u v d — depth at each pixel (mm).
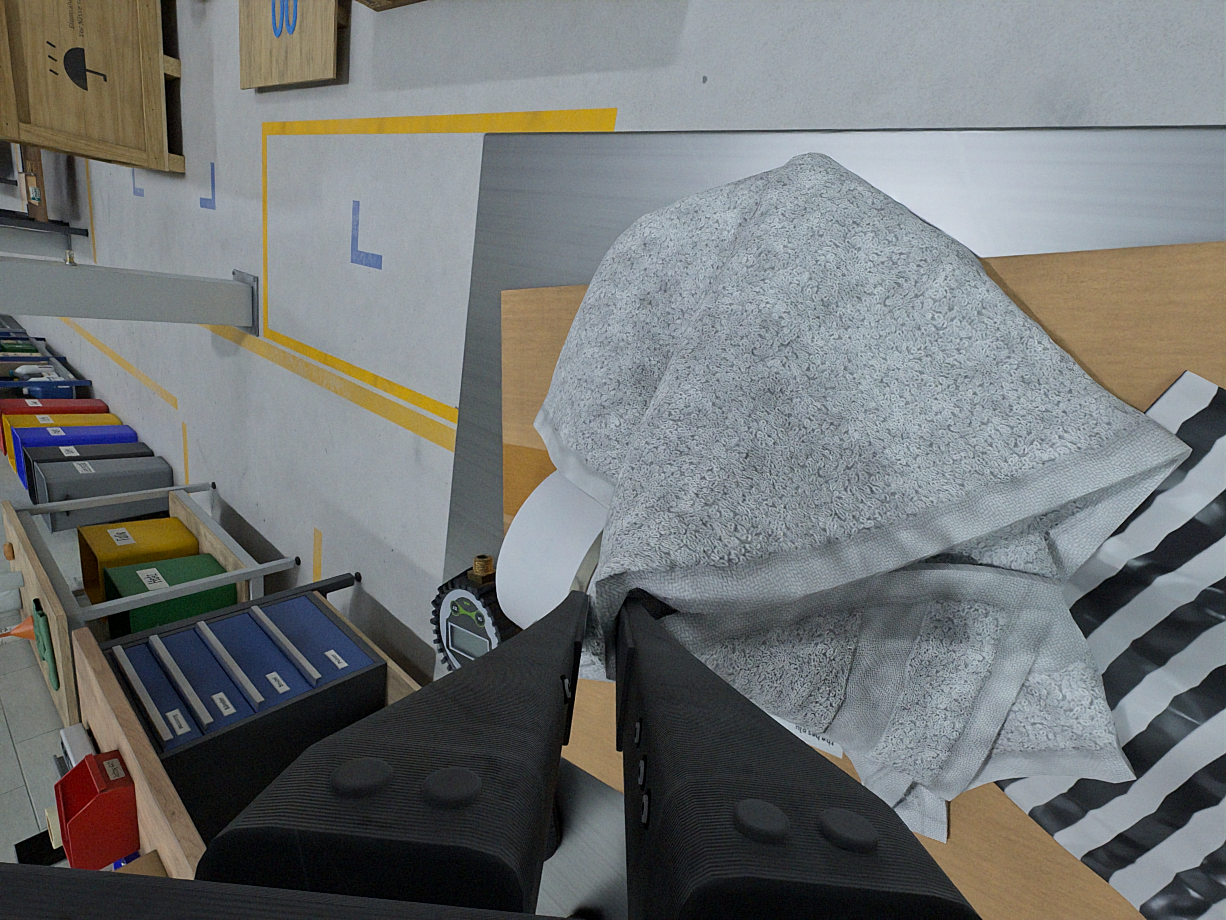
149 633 1866
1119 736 188
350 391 2277
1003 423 169
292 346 2540
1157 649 183
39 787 2081
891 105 1001
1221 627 174
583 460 241
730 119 1182
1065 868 208
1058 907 211
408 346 1993
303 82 2202
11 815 1973
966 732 198
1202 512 169
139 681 1645
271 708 1667
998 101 909
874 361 180
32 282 2137
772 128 1132
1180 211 172
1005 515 157
